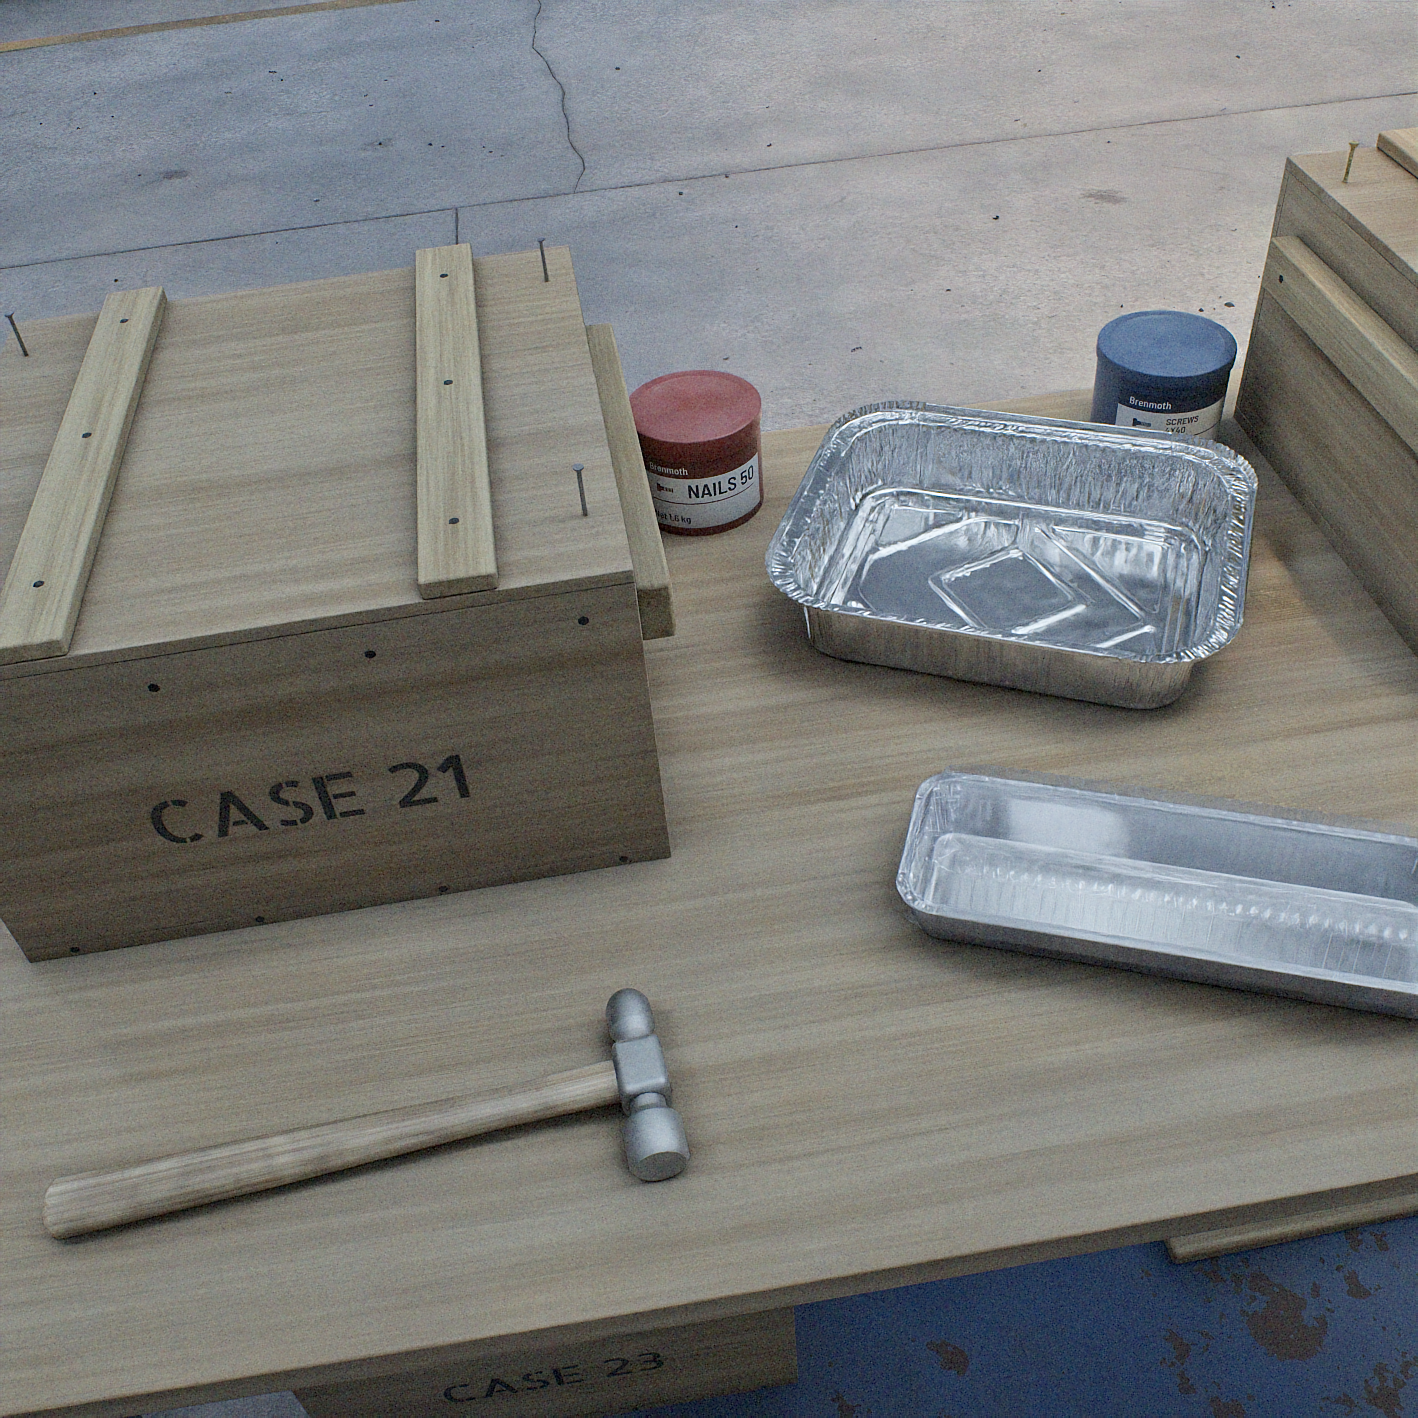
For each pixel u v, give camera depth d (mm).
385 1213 716
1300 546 1067
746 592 1071
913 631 957
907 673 991
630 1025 760
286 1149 721
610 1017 769
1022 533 1098
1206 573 1018
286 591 731
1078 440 1085
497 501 779
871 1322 1247
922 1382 1206
